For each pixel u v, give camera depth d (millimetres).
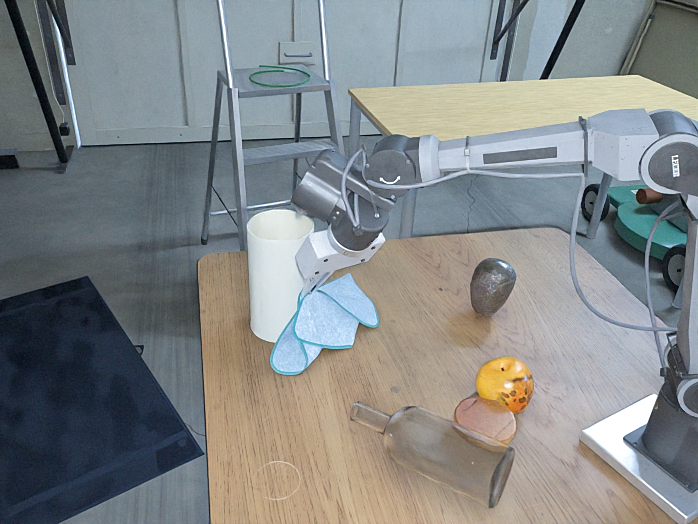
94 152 3470
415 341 996
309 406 865
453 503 741
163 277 2449
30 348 2064
